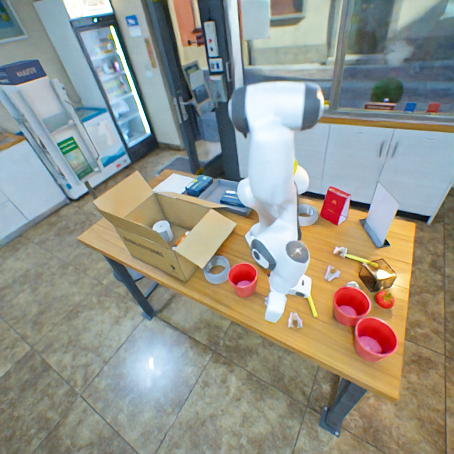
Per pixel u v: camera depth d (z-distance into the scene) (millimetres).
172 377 1582
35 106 1308
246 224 1248
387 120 1887
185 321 1849
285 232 760
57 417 1504
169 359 1665
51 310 2080
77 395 1578
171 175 1703
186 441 1341
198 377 1562
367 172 2204
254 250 748
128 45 3269
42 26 2990
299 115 553
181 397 1495
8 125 2960
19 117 1331
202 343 1715
